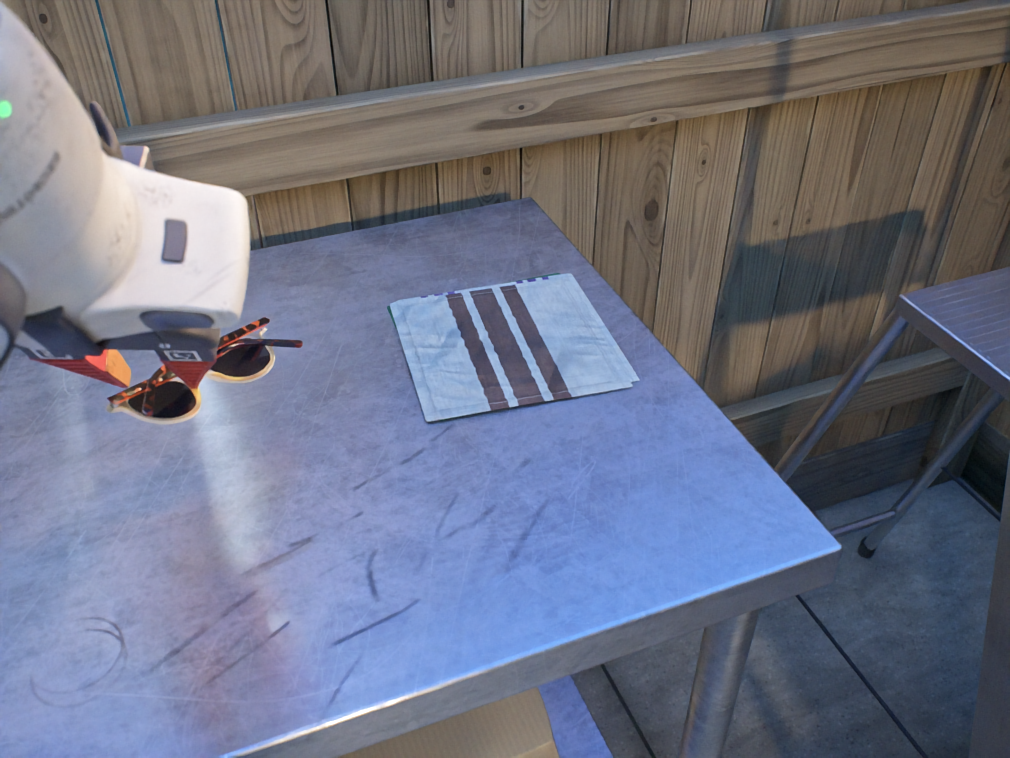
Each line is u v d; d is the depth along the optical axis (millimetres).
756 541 663
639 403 780
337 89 987
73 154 341
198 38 904
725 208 1278
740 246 1329
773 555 653
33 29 848
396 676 579
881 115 1285
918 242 1466
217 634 603
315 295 908
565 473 716
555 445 741
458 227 1009
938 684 1510
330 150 984
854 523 1559
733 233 1310
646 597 625
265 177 975
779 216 1323
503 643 597
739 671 767
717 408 775
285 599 625
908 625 1599
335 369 818
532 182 1137
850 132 1280
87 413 773
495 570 643
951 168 1396
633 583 634
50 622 611
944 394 1740
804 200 1322
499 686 598
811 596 1647
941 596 1646
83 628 607
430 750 972
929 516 1794
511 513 684
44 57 326
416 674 580
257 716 558
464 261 955
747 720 1462
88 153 354
